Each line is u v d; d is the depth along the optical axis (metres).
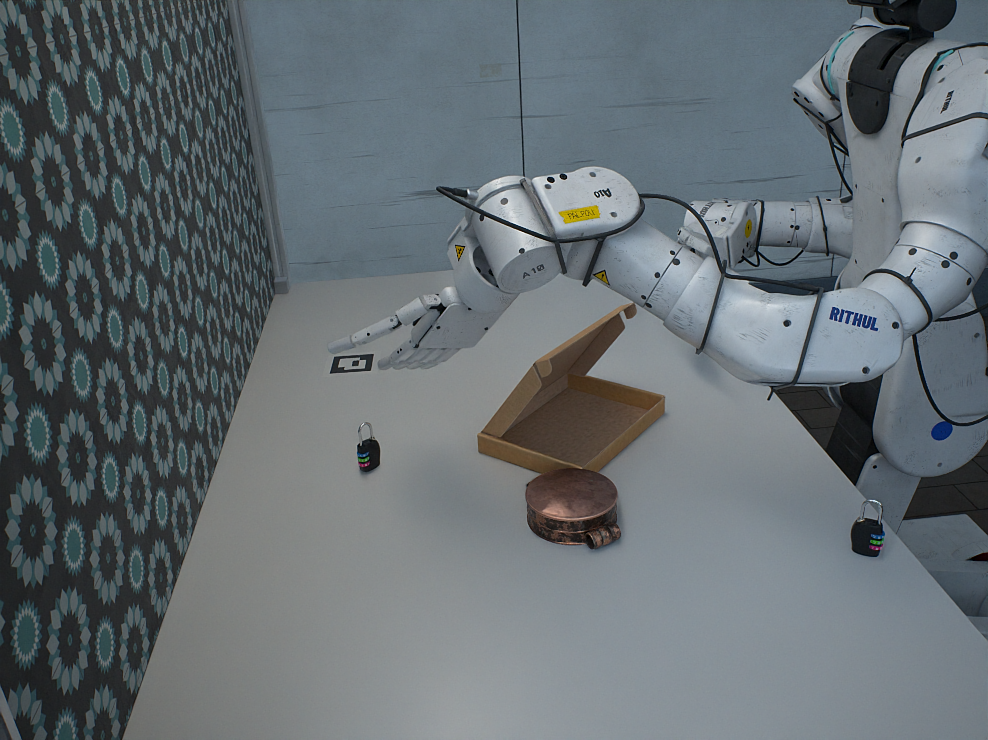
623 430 1.232
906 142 0.928
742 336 0.871
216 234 1.340
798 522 1.024
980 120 0.850
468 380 1.401
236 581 0.980
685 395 1.318
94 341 0.813
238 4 1.596
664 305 0.909
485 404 1.326
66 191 0.781
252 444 1.254
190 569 1.004
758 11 2.929
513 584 0.951
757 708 0.783
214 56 1.445
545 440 1.218
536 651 0.860
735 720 0.772
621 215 0.892
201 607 0.944
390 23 2.829
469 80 2.928
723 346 0.885
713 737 0.757
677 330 0.913
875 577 0.931
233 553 1.027
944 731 0.751
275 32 2.806
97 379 0.812
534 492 1.039
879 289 0.873
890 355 0.847
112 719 0.773
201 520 1.090
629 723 0.776
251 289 1.570
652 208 3.180
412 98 2.934
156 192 1.051
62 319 0.747
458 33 2.863
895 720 0.764
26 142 0.709
